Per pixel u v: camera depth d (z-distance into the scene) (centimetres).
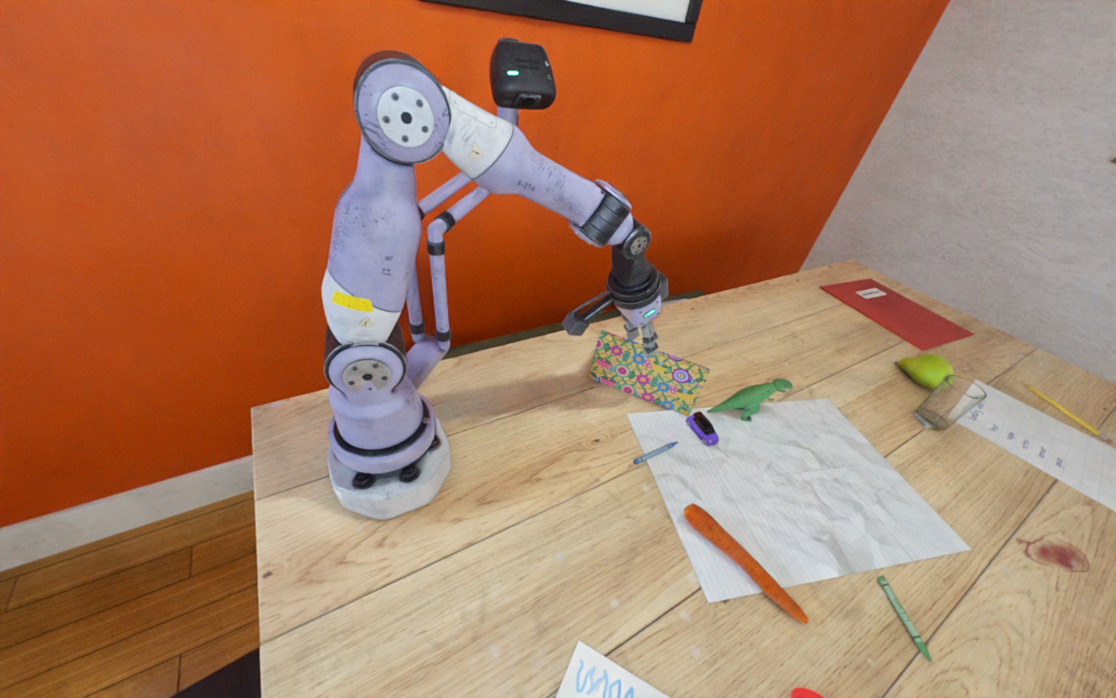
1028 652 47.4
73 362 86.5
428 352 61.1
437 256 52.2
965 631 48.4
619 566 49.2
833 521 57.7
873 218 193.4
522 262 129.5
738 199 164.2
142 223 78.5
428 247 51.4
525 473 57.6
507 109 59.6
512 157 32.4
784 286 114.5
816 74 143.7
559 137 110.2
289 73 76.0
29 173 67.6
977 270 167.2
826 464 65.7
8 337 78.8
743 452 65.5
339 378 38.7
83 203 72.9
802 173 175.2
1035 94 143.4
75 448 97.0
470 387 69.2
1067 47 135.3
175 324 91.6
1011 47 145.4
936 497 63.3
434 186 101.6
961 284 172.4
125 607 101.8
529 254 128.9
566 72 100.8
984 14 148.8
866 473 65.2
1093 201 138.5
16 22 58.5
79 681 90.6
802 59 136.3
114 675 92.1
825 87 150.0
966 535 58.7
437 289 55.4
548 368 75.4
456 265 118.3
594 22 94.8
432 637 41.4
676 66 114.7
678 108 123.6
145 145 72.3
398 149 28.9
